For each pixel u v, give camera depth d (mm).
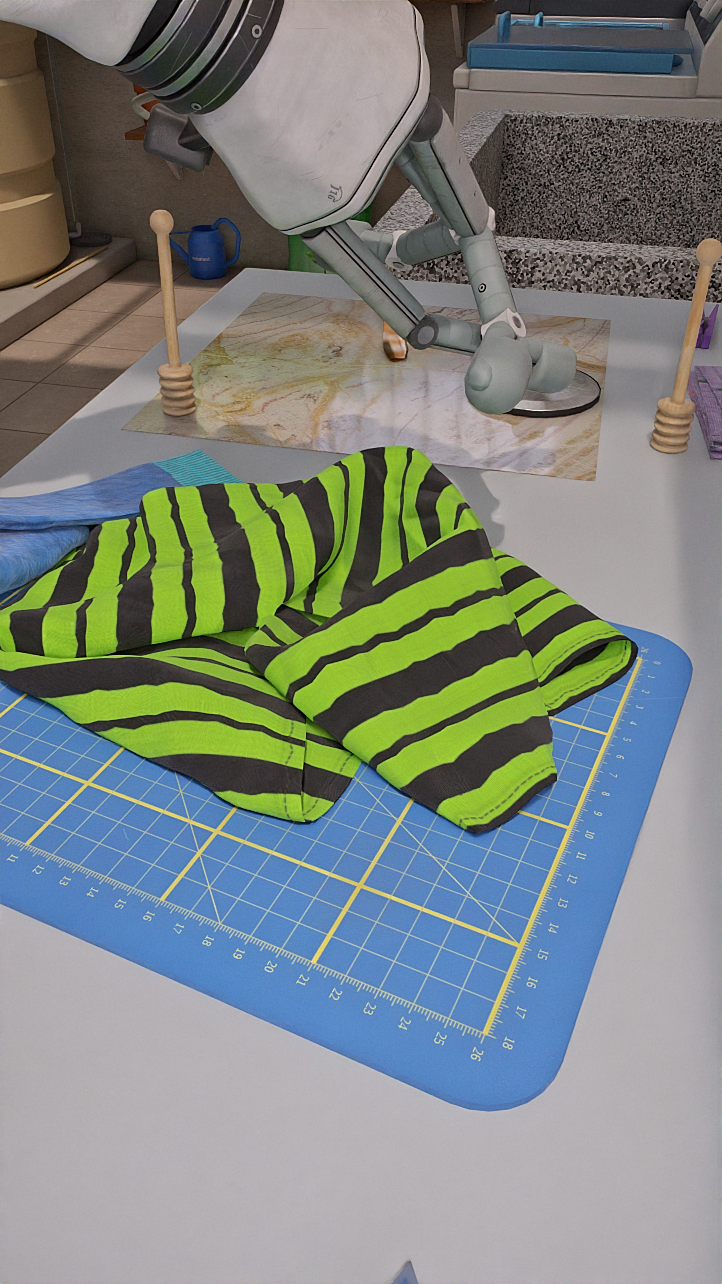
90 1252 220
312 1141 240
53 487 514
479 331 447
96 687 349
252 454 548
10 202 3060
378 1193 231
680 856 314
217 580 381
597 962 282
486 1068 253
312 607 396
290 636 382
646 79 1656
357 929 287
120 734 343
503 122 1501
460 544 382
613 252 887
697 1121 245
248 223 3575
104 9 281
